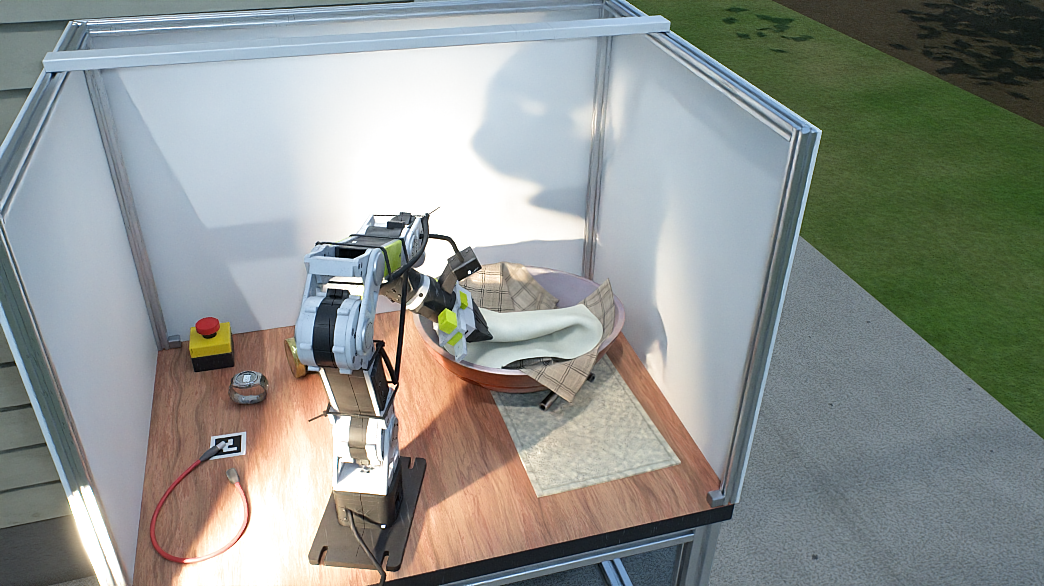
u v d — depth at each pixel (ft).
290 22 4.331
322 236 5.090
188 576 3.747
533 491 4.218
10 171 2.690
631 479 4.301
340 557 3.810
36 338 2.679
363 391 3.557
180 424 4.571
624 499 4.186
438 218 5.251
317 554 3.821
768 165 3.476
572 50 4.918
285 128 4.680
